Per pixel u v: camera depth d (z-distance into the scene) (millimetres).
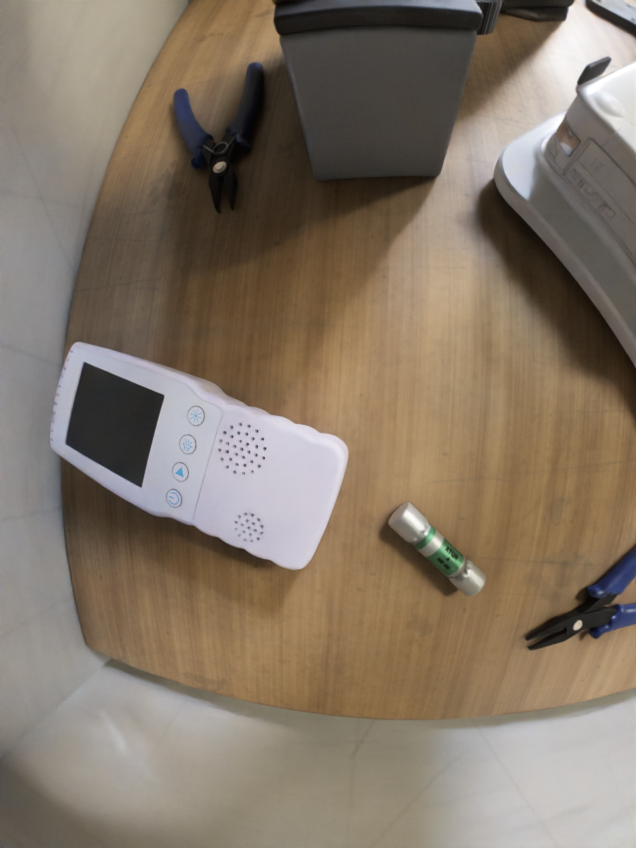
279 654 157
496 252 143
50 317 155
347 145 122
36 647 133
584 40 126
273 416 139
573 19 125
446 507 148
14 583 128
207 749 142
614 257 120
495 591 146
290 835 92
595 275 122
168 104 158
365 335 150
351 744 159
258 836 89
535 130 120
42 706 122
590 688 140
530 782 112
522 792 106
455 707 149
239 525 129
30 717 110
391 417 150
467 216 144
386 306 149
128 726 142
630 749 108
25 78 77
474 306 145
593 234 121
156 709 164
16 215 113
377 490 151
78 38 92
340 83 87
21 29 55
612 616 132
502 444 145
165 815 89
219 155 148
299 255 152
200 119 156
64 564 170
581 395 141
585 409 141
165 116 159
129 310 161
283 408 154
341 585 153
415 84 86
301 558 127
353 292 150
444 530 148
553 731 148
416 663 151
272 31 151
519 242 142
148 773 112
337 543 153
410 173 142
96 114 139
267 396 155
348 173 143
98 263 163
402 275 148
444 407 147
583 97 76
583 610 136
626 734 122
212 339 157
